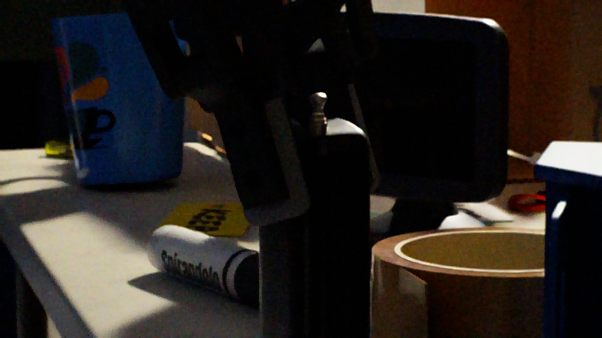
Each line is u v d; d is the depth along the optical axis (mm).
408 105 787
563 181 471
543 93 1149
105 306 746
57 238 912
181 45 1078
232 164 518
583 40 931
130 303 752
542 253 657
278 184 514
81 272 821
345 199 525
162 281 799
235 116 515
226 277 749
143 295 768
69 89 1070
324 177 521
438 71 774
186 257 781
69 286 788
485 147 762
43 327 1242
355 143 525
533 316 577
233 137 517
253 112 512
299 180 518
